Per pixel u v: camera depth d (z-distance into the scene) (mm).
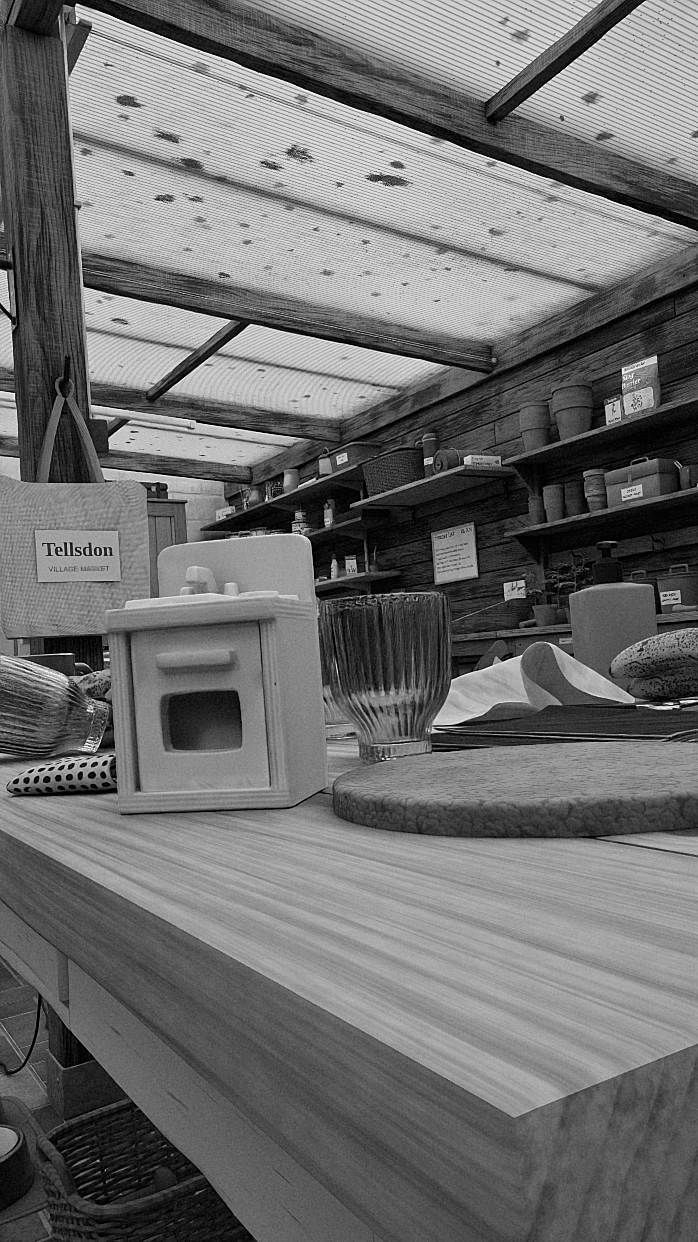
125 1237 1231
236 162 2898
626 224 3323
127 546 1887
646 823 308
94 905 295
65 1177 1267
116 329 4179
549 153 2739
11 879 399
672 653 916
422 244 3434
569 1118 133
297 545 474
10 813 465
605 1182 135
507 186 3059
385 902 242
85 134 2752
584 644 1092
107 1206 1229
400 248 3461
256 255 3498
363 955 200
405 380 4905
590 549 3933
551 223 3303
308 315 3922
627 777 351
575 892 239
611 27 2287
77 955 314
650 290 3637
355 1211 165
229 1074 209
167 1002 242
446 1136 141
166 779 427
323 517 5893
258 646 418
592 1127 135
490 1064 144
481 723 828
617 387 3830
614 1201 136
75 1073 1820
